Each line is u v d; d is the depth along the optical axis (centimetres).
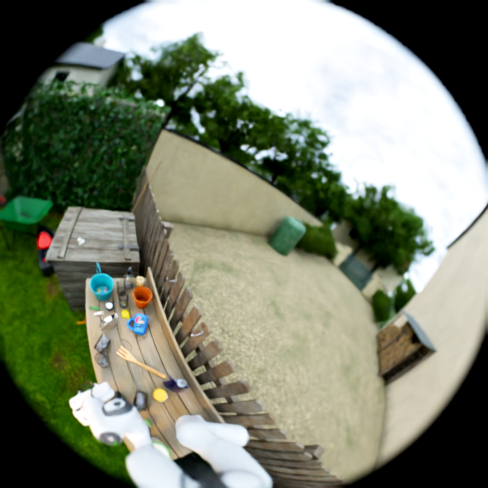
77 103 69.9
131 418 18.7
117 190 223.0
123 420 16.3
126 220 139.0
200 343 73.5
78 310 94.5
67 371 48.4
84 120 104.2
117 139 157.2
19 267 57.1
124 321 71.5
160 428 33.2
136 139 176.0
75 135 101.5
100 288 75.3
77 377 51.9
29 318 45.0
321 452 22.1
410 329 288.0
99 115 109.6
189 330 79.6
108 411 15.9
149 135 185.4
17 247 62.0
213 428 27.2
